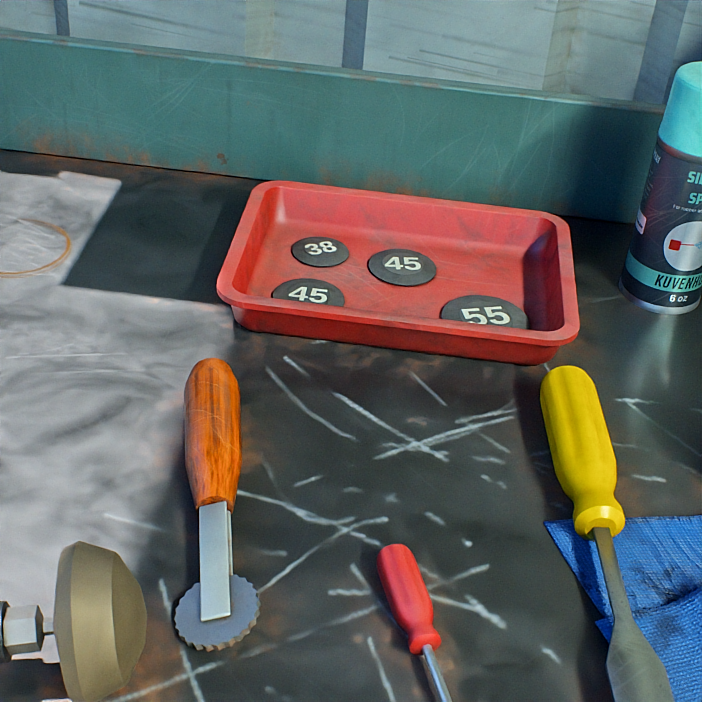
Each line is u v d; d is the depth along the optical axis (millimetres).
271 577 505
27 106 796
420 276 712
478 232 747
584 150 770
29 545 510
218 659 466
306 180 807
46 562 502
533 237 745
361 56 849
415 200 744
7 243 718
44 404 591
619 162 773
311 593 499
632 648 469
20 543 510
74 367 619
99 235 734
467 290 709
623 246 776
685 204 665
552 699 463
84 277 692
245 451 573
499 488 565
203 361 592
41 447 564
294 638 478
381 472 568
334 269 717
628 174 777
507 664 476
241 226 699
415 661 473
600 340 680
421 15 823
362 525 536
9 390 598
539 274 728
